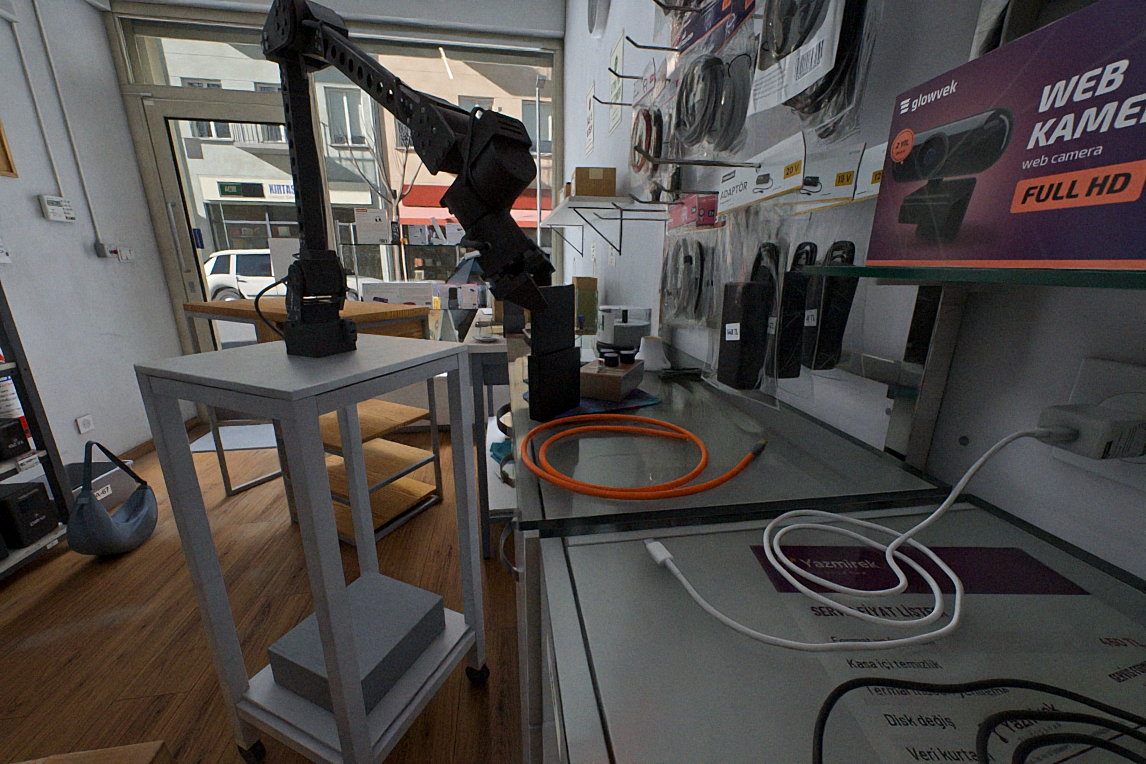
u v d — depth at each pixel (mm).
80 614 1538
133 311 2747
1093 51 222
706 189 966
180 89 2751
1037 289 375
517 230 485
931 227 316
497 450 2371
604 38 1889
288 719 974
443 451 2874
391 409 2201
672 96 826
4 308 1653
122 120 2715
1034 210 250
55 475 1821
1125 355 323
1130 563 324
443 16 2779
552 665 267
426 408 3120
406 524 2079
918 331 451
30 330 2145
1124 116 211
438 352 947
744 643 253
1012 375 395
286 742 961
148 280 2872
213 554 937
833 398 613
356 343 1026
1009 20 364
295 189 802
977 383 425
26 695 1253
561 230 3335
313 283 829
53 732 1156
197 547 908
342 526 1947
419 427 3190
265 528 2038
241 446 2905
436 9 2763
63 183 2333
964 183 291
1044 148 245
